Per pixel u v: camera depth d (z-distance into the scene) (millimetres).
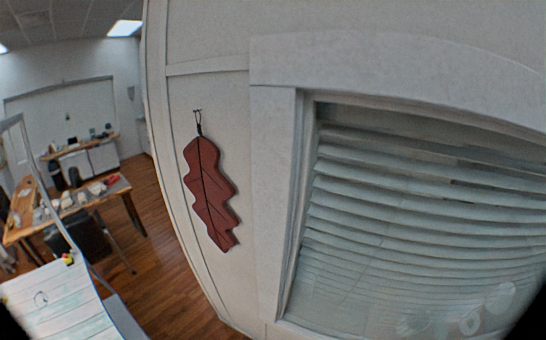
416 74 146
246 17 248
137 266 1356
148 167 3547
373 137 251
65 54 2110
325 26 196
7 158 1086
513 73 71
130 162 3685
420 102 160
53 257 877
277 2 217
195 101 354
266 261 351
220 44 286
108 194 1419
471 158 162
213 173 351
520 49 58
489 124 116
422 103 159
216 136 344
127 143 3851
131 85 3711
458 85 121
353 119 246
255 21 242
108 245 1073
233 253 443
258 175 292
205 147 344
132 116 3883
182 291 1219
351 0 170
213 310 1083
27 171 1560
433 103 143
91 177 2743
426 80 141
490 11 73
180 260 1581
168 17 348
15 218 469
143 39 420
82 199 1166
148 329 724
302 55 207
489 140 135
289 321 472
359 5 167
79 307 310
